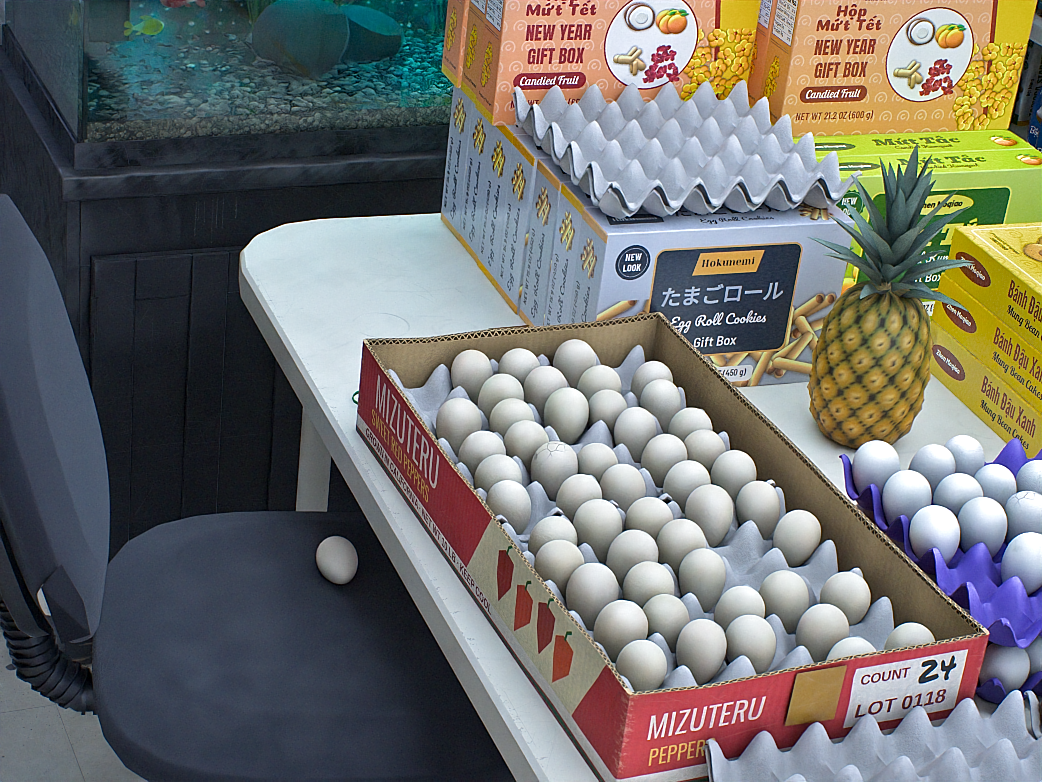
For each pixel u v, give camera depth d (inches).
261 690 83.67
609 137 96.50
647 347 91.61
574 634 69.30
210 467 116.88
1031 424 90.84
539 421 85.20
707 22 99.81
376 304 98.38
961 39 102.12
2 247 78.95
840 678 69.17
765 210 92.71
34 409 75.58
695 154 93.61
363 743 82.21
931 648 70.38
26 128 113.18
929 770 69.13
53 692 87.73
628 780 67.66
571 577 73.30
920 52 101.63
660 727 67.12
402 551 80.42
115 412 112.90
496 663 73.89
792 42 98.93
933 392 96.47
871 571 77.47
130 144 107.72
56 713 115.98
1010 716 71.87
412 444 81.49
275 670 84.90
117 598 89.62
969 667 71.63
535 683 72.77
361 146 113.01
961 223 101.09
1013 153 102.66
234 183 110.00
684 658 70.85
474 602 77.14
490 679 73.01
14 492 74.76
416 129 113.84
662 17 98.82
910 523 76.75
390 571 92.22
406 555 79.99
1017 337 91.58
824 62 99.95
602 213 90.42
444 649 76.64
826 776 68.59
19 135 116.80
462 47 101.43
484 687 72.92
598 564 73.31
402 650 87.05
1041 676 73.77
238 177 109.93
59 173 106.77
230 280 111.96
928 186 87.27
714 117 98.91
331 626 87.97
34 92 114.56
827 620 72.28
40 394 76.22
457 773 82.20
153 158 108.58
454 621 75.94
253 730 81.90
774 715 69.08
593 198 89.78
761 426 83.95
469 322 97.75
